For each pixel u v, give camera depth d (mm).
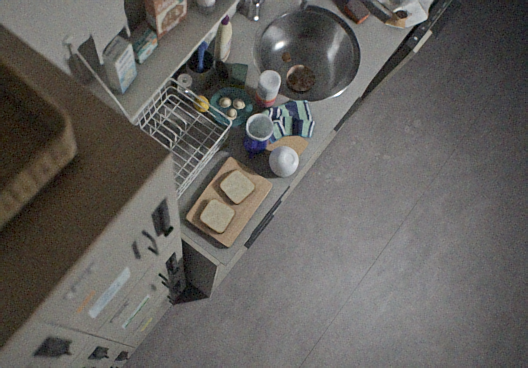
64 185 948
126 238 1083
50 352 1106
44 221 931
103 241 962
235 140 1947
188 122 1937
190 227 1865
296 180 2479
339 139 2931
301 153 1938
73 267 913
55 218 933
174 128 1956
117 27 1432
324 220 2816
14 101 978
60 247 920
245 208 1868
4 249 918
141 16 1502
